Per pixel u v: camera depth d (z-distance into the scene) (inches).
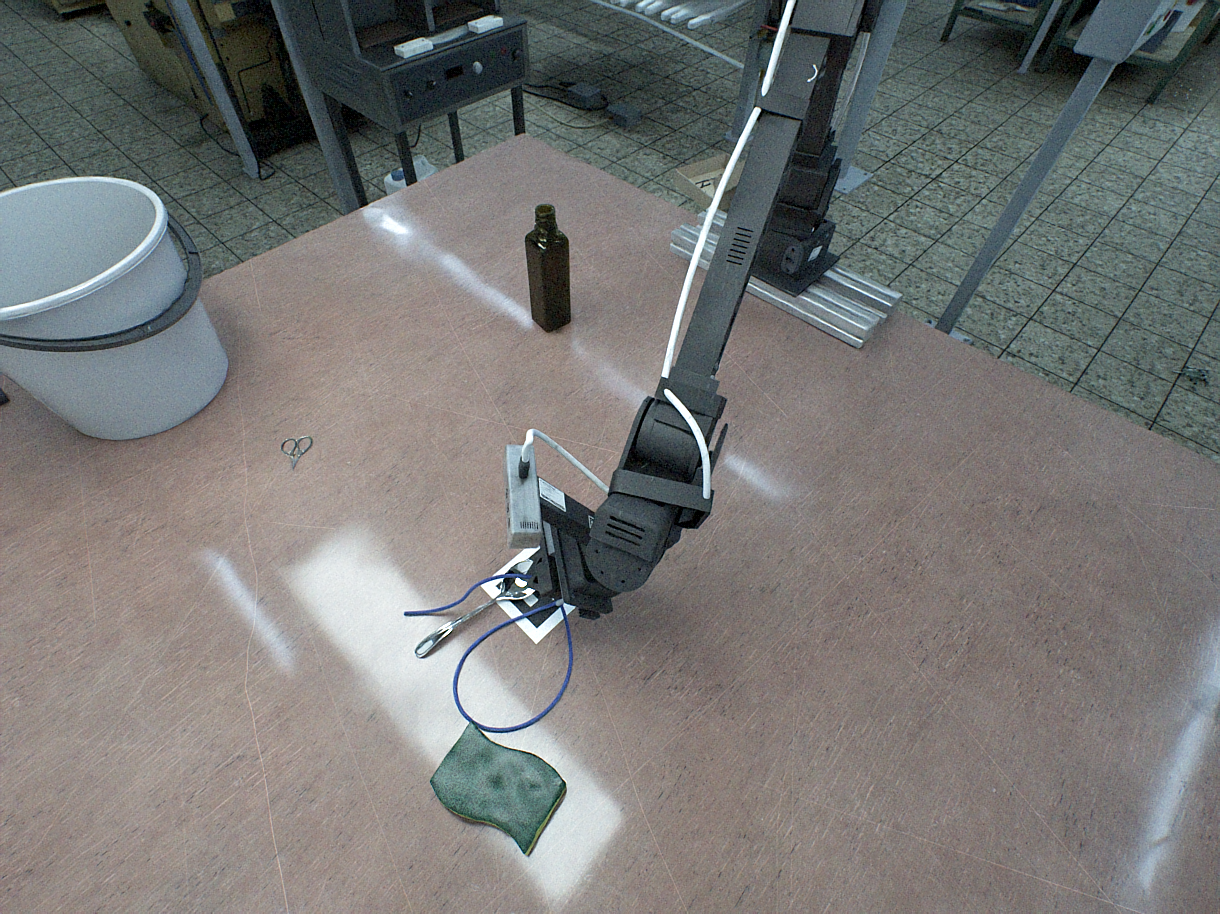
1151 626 26.29
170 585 27.49
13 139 129.51
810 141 30.31
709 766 22.94
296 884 20.72
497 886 20.68
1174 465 31.60
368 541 28.87
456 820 21.87
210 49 114.14
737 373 35.74
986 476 31.17
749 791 22.43
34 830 21.69
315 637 26.01
